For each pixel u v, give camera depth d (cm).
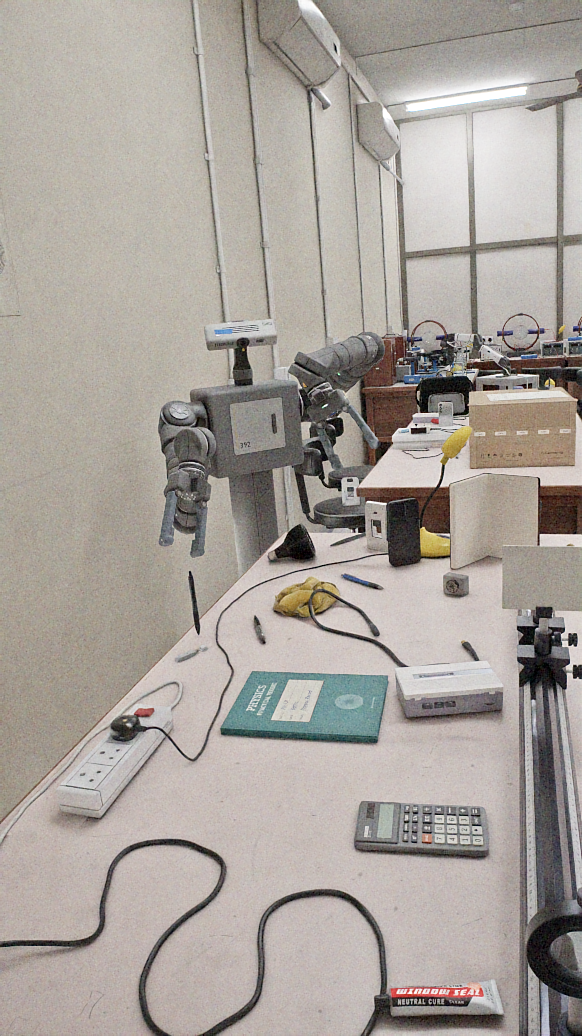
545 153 751.9
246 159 345.1
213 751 105.7
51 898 79.6
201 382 296.4
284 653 135.2
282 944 71.2
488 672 113.2
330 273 506.8
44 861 85.5
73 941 72.4
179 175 275.1
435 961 67.7
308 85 442.2
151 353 255.0
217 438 217.2
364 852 82.9
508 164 765.5
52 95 197.1
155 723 107.2
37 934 74.6
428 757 99.8
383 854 82.3
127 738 102.7
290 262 414.9
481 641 132.9
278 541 204.0
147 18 248.6
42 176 193.7
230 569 327.7
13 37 180.4
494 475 170.5
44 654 196.5
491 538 175.5
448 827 84.0
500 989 64.0
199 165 292.8
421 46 560.4
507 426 265.2
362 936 71.3
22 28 183.7
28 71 186.7
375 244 675.4
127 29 235.5
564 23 532.1
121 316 235.0
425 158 787.8
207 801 94.5
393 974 66.7
